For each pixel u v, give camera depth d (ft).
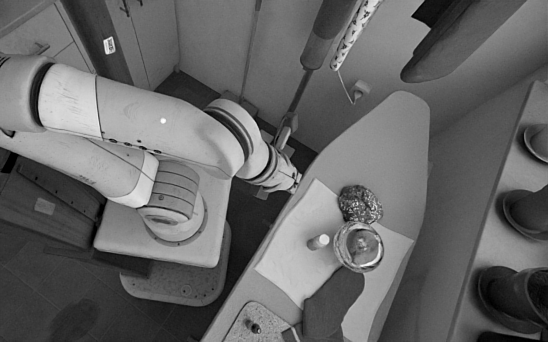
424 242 2.869
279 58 4.743
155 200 1.556
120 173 1.373
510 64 3.099
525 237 2.190
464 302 1.975
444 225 2.745
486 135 3.041
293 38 4.295
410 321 2.399
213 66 5.889
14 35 3.145
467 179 2.861
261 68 5.157
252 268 2.302
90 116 0.900
